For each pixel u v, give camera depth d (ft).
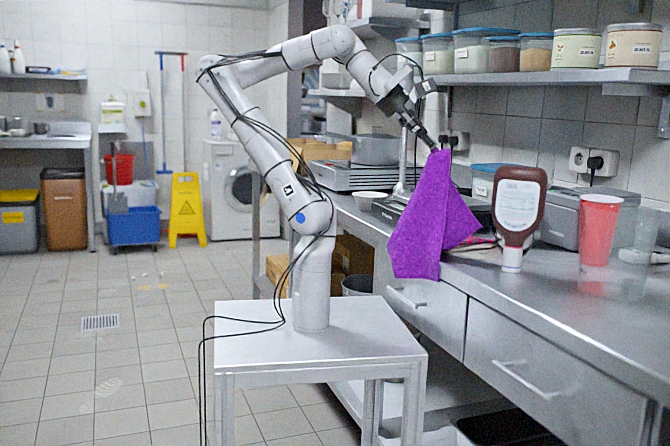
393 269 4.963
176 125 17.503
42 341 9.938
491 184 6.453
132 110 16.989
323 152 9.088
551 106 6.705
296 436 7.421
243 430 7.517
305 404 8.188
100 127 16.299
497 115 7.638
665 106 5.263
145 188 16.082
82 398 8.168
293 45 4.595
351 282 8.936
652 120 5.478
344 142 11.137
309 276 4.635
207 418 7.766
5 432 7.319
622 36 4.795
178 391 8.435
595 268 4.564
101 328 10.528
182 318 11.114
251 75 4.859
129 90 16.848
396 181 7.782
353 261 9.744
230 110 4.660
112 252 15.382
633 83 4.988
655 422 2.948
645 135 5.558
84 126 16.539
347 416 7.916
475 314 4.251
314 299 4.677
